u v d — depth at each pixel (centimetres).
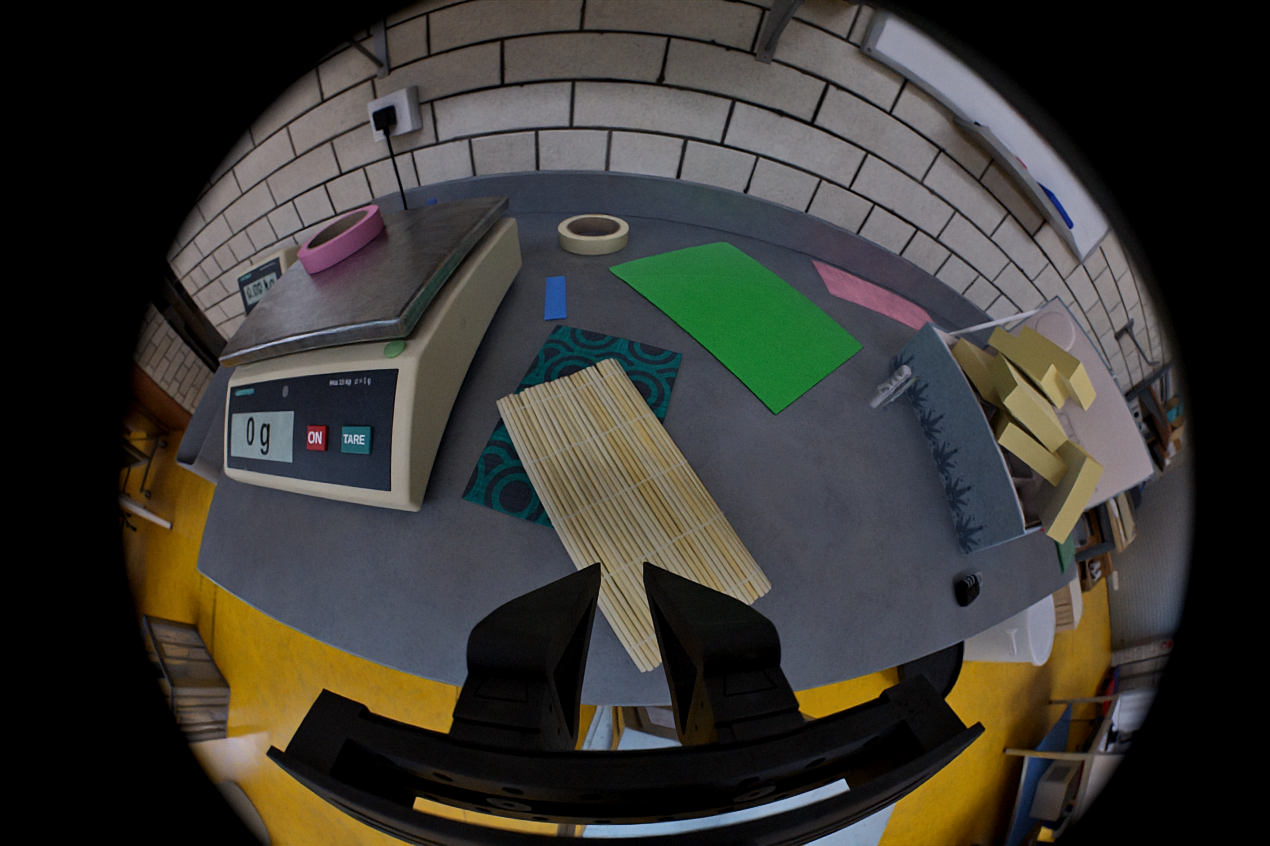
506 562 21.5
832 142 29.9
